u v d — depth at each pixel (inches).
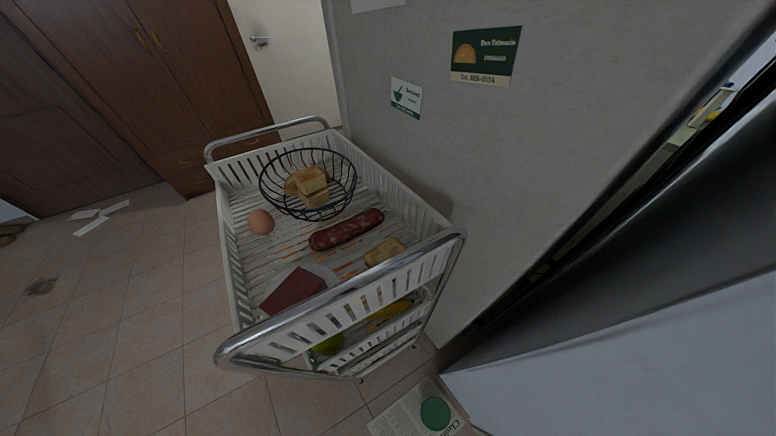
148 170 67.27
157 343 34.24
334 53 16.96
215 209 60.51
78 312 37.58
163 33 38.82
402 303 18.28
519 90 7.05
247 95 54.55
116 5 33.14
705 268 4.29
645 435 5.83
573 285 16.02
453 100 9.64
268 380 31.07
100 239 52.04
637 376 5.39
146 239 52.12
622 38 4.45
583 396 7.51
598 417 7.25
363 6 11.33
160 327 36.27
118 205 62.57
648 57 4.26
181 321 37.26
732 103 8.77
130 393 28.72
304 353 15.46
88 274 44.08
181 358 32.73
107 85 38.94
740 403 3.66
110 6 32.98
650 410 5.40
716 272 3.87
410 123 13.14
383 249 12.96
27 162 49.62
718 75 6.19
